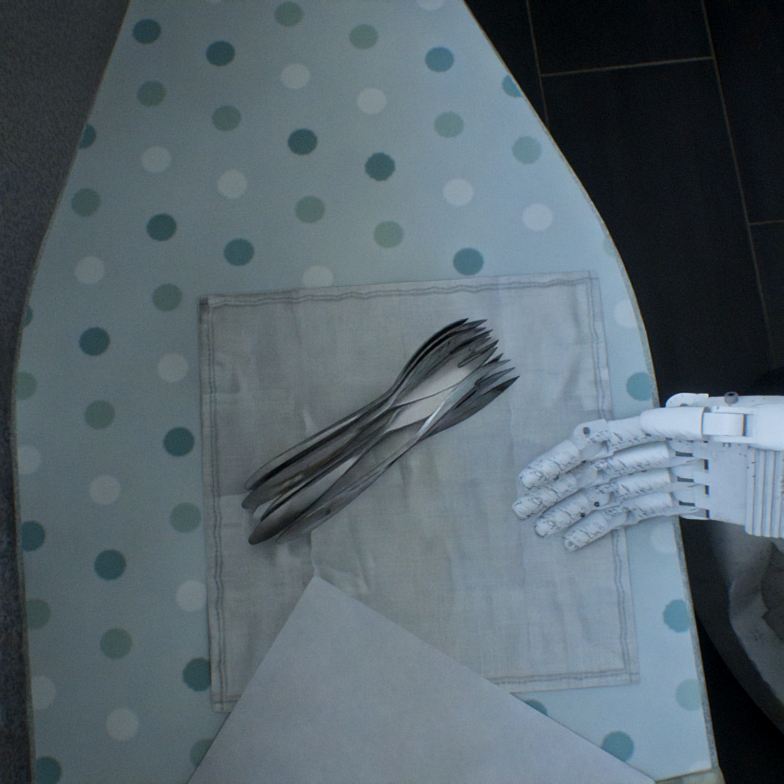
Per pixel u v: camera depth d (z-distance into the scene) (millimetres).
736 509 413
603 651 468
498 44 1477
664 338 1395
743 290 1406
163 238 507
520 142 514
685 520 1048
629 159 1443
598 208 1430
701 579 1046
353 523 480
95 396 493
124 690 468
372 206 509
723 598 1000
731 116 1453
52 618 474
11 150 666
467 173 512
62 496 485
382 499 482
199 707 466
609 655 468
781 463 374
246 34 527
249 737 461
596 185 1436
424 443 486
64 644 472
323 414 489
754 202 1429
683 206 1429
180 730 465
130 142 517
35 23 752
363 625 471
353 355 494
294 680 467
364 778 459
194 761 462
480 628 471
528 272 502
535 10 1487
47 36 781
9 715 550
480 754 461
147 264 505
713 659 1317
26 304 505
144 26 529
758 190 1433
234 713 464
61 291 503
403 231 507
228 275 503
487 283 500
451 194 510
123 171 514
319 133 517
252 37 527
